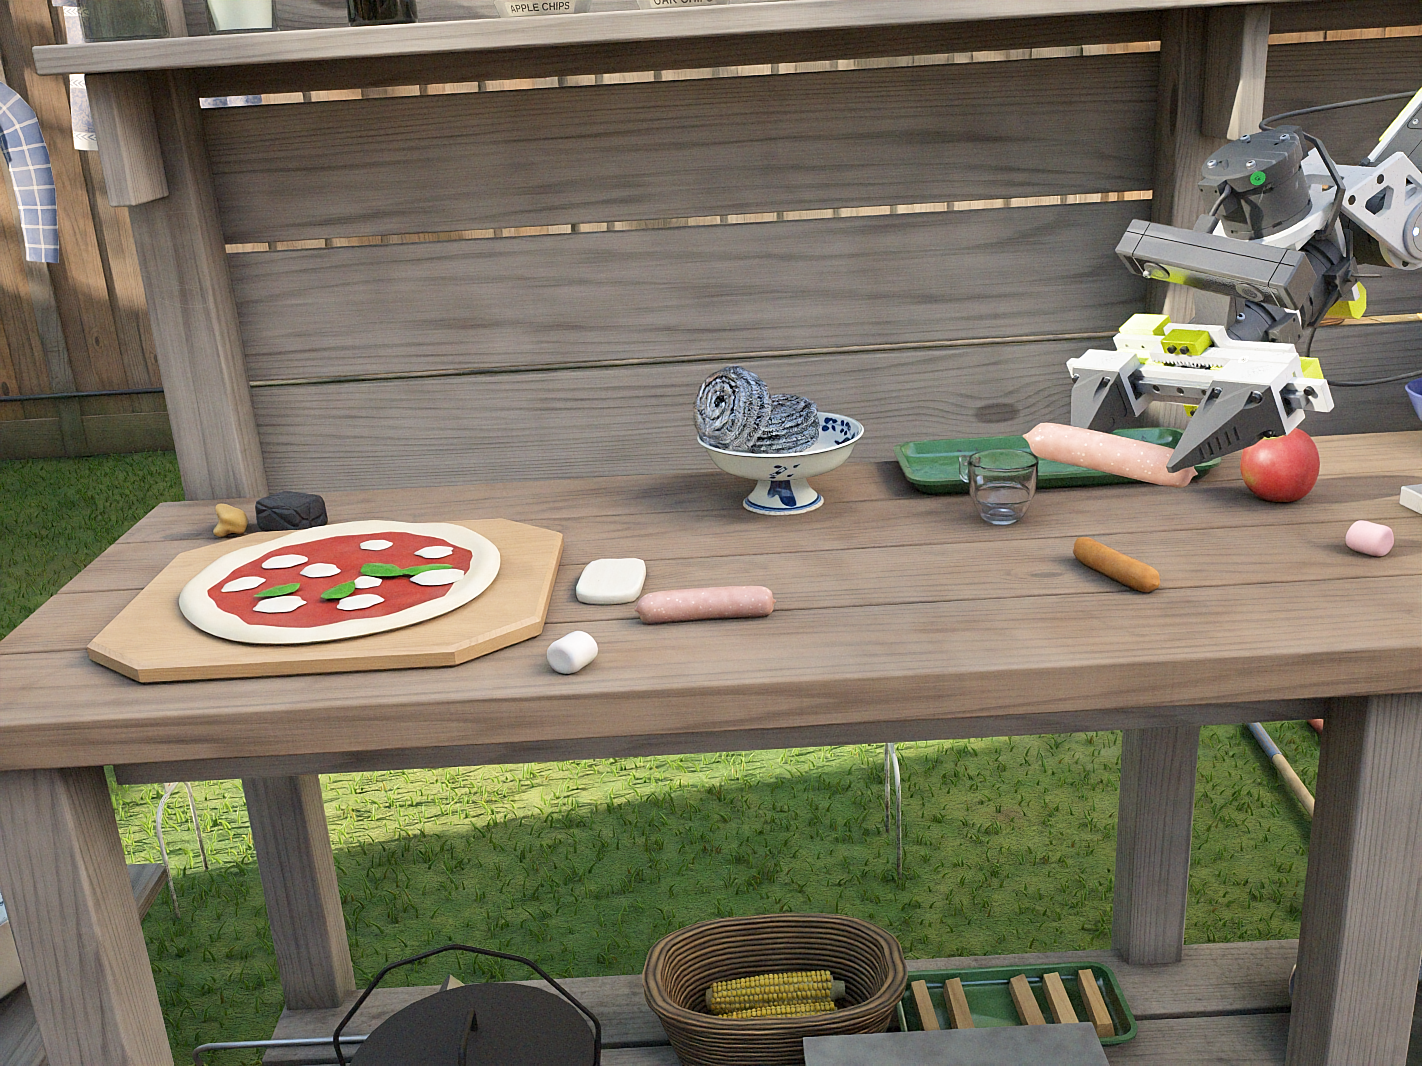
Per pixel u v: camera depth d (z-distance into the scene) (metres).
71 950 1.083
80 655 1.094
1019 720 1.100
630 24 1.201
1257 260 0.840
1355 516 1.227
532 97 1.407
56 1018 1.105
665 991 1.577
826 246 1.462
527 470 1.545
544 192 1.440
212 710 0.986
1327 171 0.934
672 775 2.612
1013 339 4.907
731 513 1.332
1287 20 1.389
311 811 1.637
